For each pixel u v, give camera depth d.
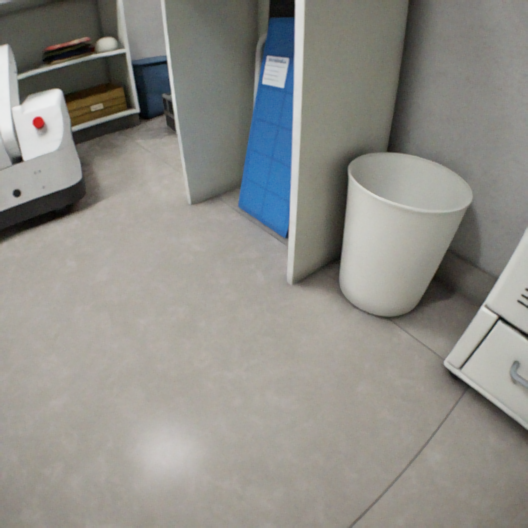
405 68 0.598
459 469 0.425
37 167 0.874
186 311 0.708
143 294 0.747
